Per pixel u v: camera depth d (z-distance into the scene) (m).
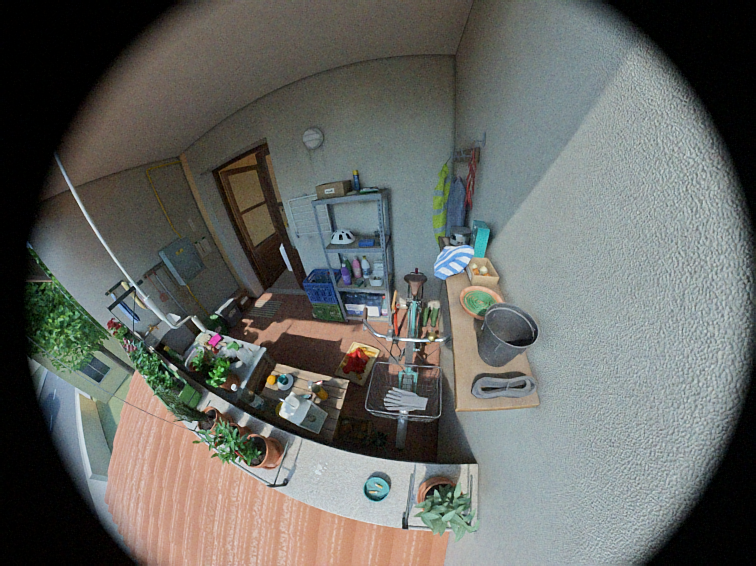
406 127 1.098
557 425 0.206
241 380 0.879
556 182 0.237
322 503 0.380
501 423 0.405
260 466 0.383
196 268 1.725
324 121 1.092
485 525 0.266
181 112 0.515
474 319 0.461
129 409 0.713
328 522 0.511
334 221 1.770
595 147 0.127
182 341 1.381
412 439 1.292
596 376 0.156
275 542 0.403
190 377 0.756
